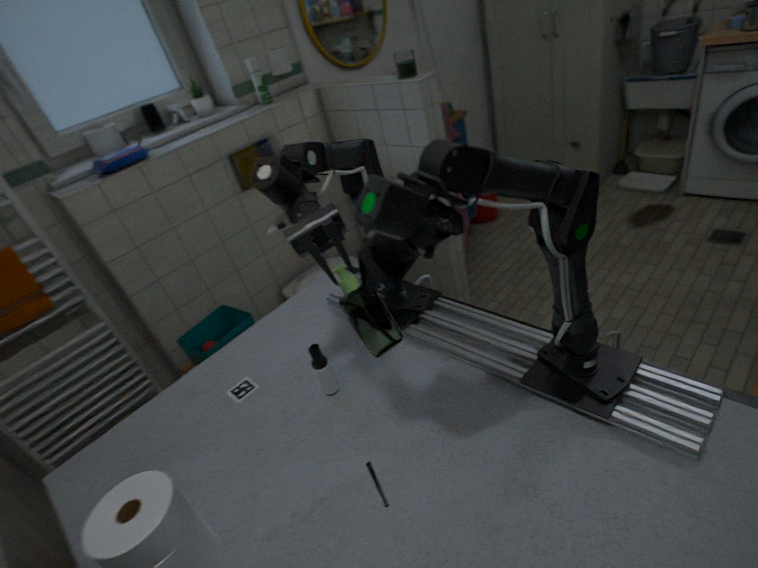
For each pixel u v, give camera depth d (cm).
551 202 66.0
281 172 74.0
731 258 224.1
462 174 56.7
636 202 286.8
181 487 98.6
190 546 75.9
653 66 282.7
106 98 183.6
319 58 226.6
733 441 78.9
